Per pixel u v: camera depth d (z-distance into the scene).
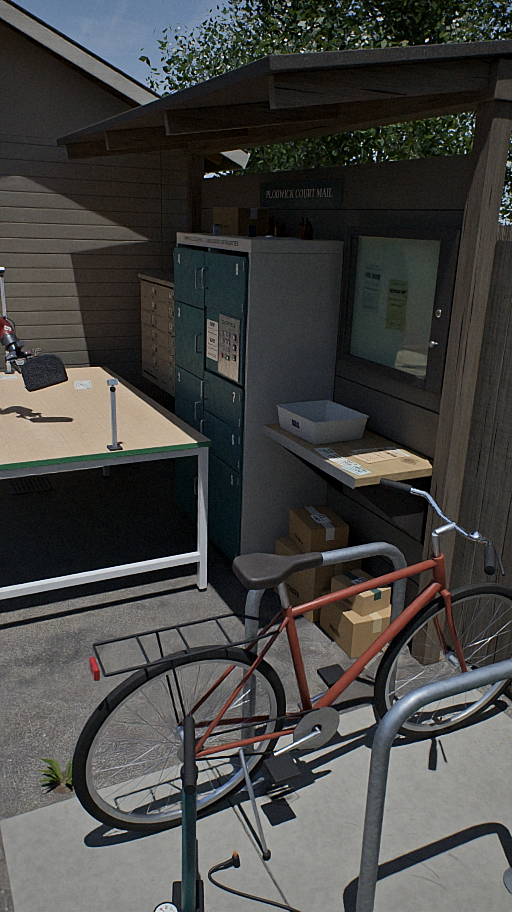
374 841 1.735
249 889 2.084
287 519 3.817
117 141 3.781
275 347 3.472
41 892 2.057
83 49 4.506
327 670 2.546
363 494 2.899
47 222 4.905
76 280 5.102
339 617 3.252
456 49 2.280
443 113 2.763
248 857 2.186
